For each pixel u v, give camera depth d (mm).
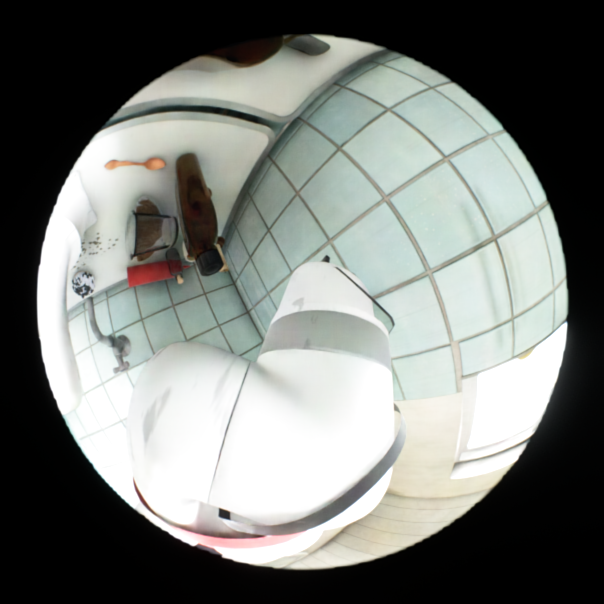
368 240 201
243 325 488
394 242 179
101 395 125
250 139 181
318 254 265
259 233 345
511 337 81
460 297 138
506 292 84
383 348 67
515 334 75
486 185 62
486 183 60
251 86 71
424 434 214
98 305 195
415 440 233
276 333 75
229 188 277
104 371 163
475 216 93
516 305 73
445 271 145
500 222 67
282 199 270
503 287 87
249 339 484
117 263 204
